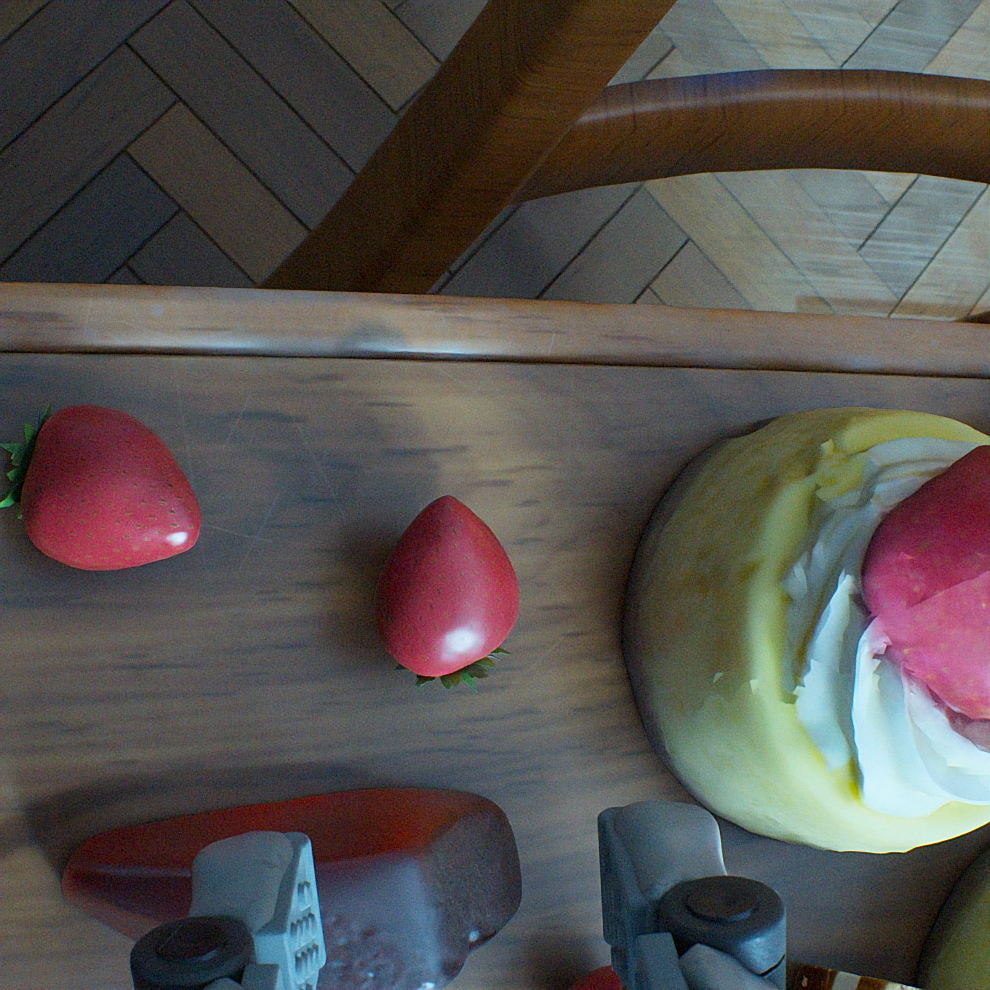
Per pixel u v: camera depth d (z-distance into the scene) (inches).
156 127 40.76
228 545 10.36
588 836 11.14
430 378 11.01
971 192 50.85
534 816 11.00
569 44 14.83
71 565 9.47
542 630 11.15
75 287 10.17
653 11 14.47
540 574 11.18
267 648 10.40
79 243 39.72
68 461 9.15
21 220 39.21
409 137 17.99
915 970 12.10
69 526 9.18
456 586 9.89
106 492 9.13
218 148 41.35
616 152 18.56
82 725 9.89
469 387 11.11
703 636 10.45
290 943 6.69
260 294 10.63
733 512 10.62
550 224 44.83
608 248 45.45
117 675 10.01
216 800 10.17
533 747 11.04
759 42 48.18
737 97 18.58
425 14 43.97
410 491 10.87
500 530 11.10
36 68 39.66
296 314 10.68
